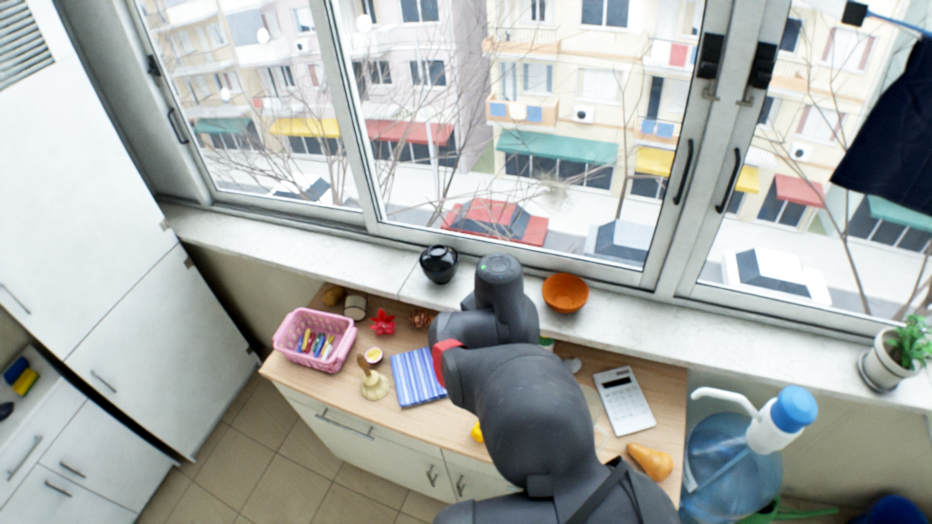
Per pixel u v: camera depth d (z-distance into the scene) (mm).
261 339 2152
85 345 1155
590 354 1081
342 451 1507
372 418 1015
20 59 795
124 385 1320
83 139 1037
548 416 309
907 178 382
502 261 657
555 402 318
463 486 1165
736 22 525
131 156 1559
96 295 1179
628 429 902
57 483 1107
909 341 631
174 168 1513
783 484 1238
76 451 1186
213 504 1570
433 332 639
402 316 1254
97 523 1261
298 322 1219
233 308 2014
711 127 661
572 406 319
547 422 306
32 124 874
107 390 1250
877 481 1008
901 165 376
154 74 1172
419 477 1320
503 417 327
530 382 348
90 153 1071
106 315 1227
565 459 301
